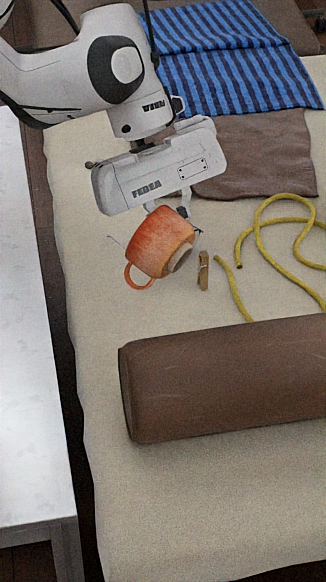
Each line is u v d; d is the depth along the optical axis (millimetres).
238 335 1218
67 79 1138
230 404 1190
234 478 1216
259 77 1989
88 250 1565
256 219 1598
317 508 1180
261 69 2025
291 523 1164
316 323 1238
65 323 2222
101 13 1183
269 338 1213
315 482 1210
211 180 1709
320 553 1174
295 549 1155
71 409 2020
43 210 2557
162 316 1445
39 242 2452
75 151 1788
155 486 1206
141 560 1124
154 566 1126
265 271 1523
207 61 2056
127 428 1271
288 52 2098
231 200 1668
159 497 1193
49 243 2449
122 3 1199
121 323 1431
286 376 1195
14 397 1327
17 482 1217
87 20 1186
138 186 1273
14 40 3306
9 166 1762
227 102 1908
